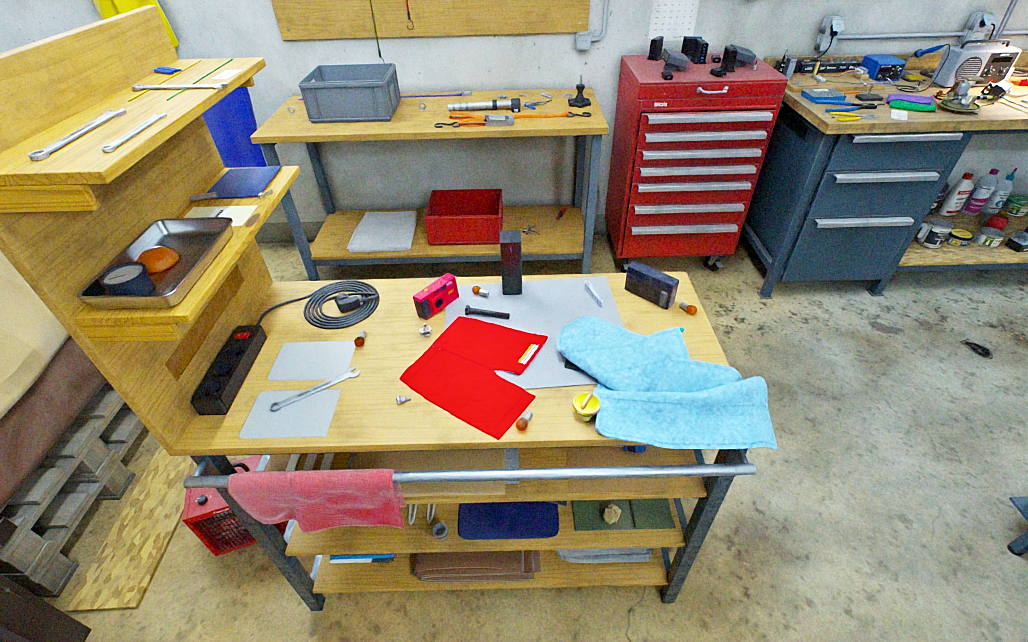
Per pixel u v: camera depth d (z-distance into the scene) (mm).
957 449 1854
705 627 1429
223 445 933
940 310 2446
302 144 2652
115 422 1852
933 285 2596
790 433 1923
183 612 1489
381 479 926
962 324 2367
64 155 616
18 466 1387
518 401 994
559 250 2526
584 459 1165
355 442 931
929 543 1596
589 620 1449
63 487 1677
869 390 2075
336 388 1033
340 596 1513
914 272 2685
